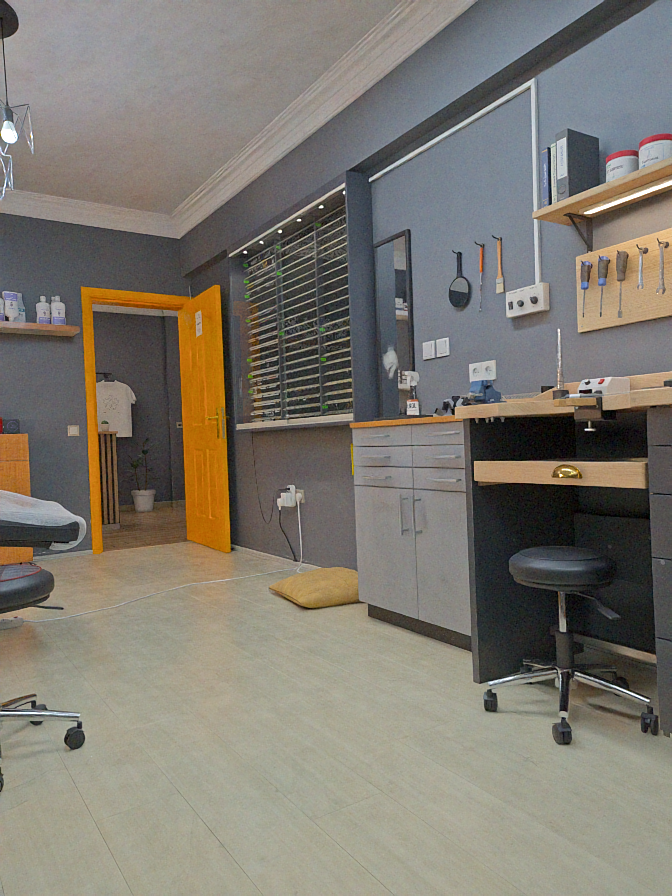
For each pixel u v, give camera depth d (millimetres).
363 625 2969
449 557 2563
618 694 1894
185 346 5707
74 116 3879
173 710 2108
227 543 5058
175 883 1290
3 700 2266
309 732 1909
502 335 2838
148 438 8568
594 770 1651
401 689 2205
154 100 3723
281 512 4562
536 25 2529
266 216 4377
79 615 3362
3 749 1897
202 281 5574
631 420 2357
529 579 1901
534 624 2373
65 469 5196
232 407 5171
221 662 2545
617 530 2349
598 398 1919
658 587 1688
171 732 1949
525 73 2696
